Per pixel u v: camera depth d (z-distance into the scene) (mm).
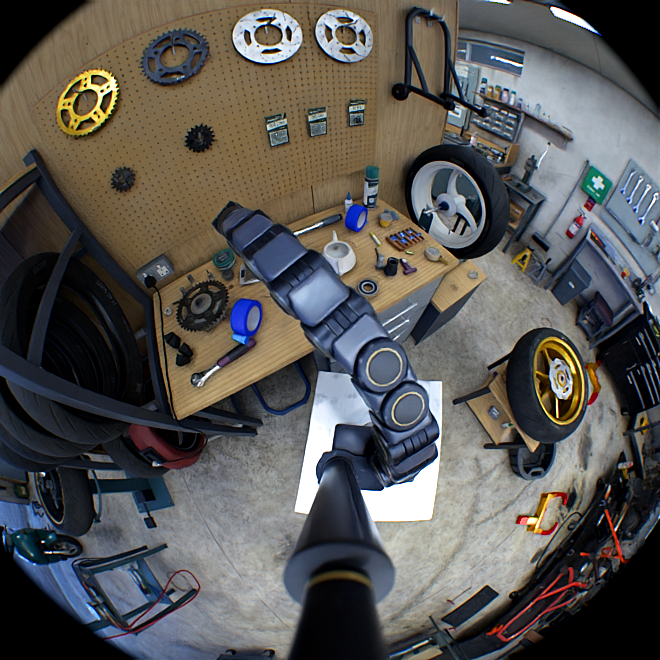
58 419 206
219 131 514
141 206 550
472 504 916
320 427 583
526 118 1076
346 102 606
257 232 238
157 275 765
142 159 437
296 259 216
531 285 1768
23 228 245
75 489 369
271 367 646
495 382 898
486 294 1746
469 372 1413
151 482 1069
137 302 826
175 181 565
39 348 196
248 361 660
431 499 439
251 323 705
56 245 398
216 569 737
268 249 223
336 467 279
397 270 805
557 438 529
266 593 650
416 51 446
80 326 532
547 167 1244
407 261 826
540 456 943
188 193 626
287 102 531
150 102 311
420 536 862
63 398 223
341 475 220
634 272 684
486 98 1297
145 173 477
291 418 1363
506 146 1548
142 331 703
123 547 650
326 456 383
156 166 484
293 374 1518
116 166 393
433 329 1456
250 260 224
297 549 66
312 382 1482
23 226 241
